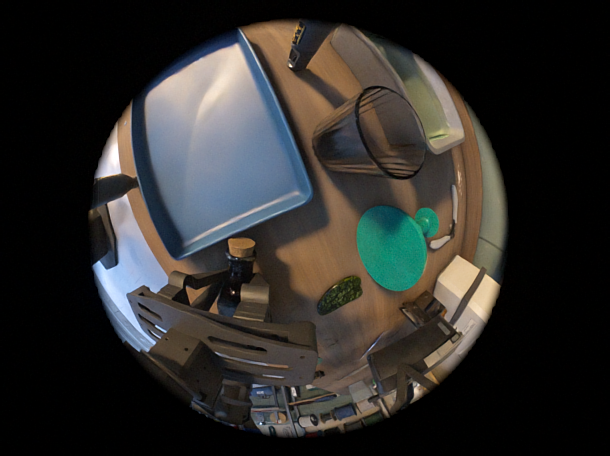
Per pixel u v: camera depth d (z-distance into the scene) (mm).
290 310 231
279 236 190
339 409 1000
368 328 305
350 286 229
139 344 1280
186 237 161
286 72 125
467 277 230
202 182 148
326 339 282
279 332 75
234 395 266
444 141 126
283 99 139
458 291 226
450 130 140
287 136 133
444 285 277
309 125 155
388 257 162
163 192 138
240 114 133
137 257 202
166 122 110
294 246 197
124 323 1076
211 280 142
